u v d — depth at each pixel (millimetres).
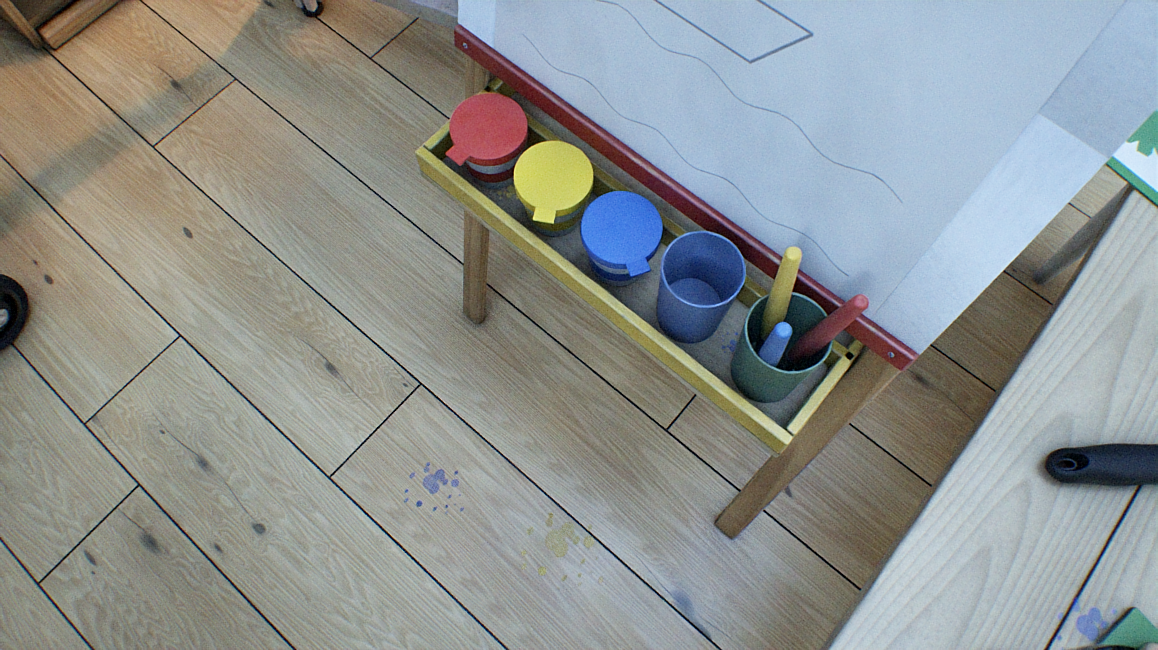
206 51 1499
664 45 659
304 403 1245
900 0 508
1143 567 670
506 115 802
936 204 584
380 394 1250
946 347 1281
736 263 721
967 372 1265
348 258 1338
